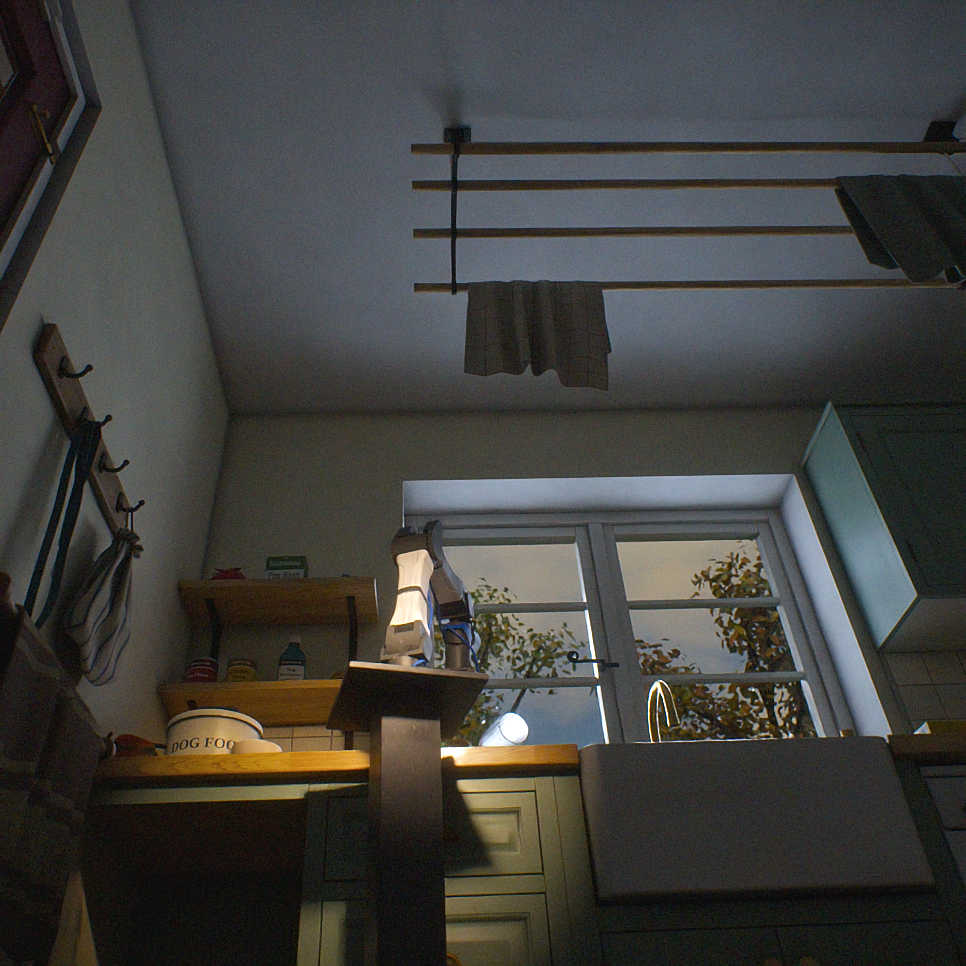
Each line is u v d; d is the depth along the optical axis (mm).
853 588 2710
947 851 1644
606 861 1584
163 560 2319
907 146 2022
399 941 1281
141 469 2150
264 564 2749
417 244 2664
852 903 1582
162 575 2308
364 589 2482
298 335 2908
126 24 2096
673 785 1669
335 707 1572
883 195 2087
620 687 2701
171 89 2286
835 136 2454
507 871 1607
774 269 2783
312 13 2160
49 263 1634
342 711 1585
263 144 2408
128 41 2109
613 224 2638
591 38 2230
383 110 2349
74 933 1694
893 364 3107
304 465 3017
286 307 2821
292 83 2286
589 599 2924
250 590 2465
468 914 1559
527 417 3185
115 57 2015
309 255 2679
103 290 1912
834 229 2248
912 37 2259
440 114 2363
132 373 2095
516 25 2199
